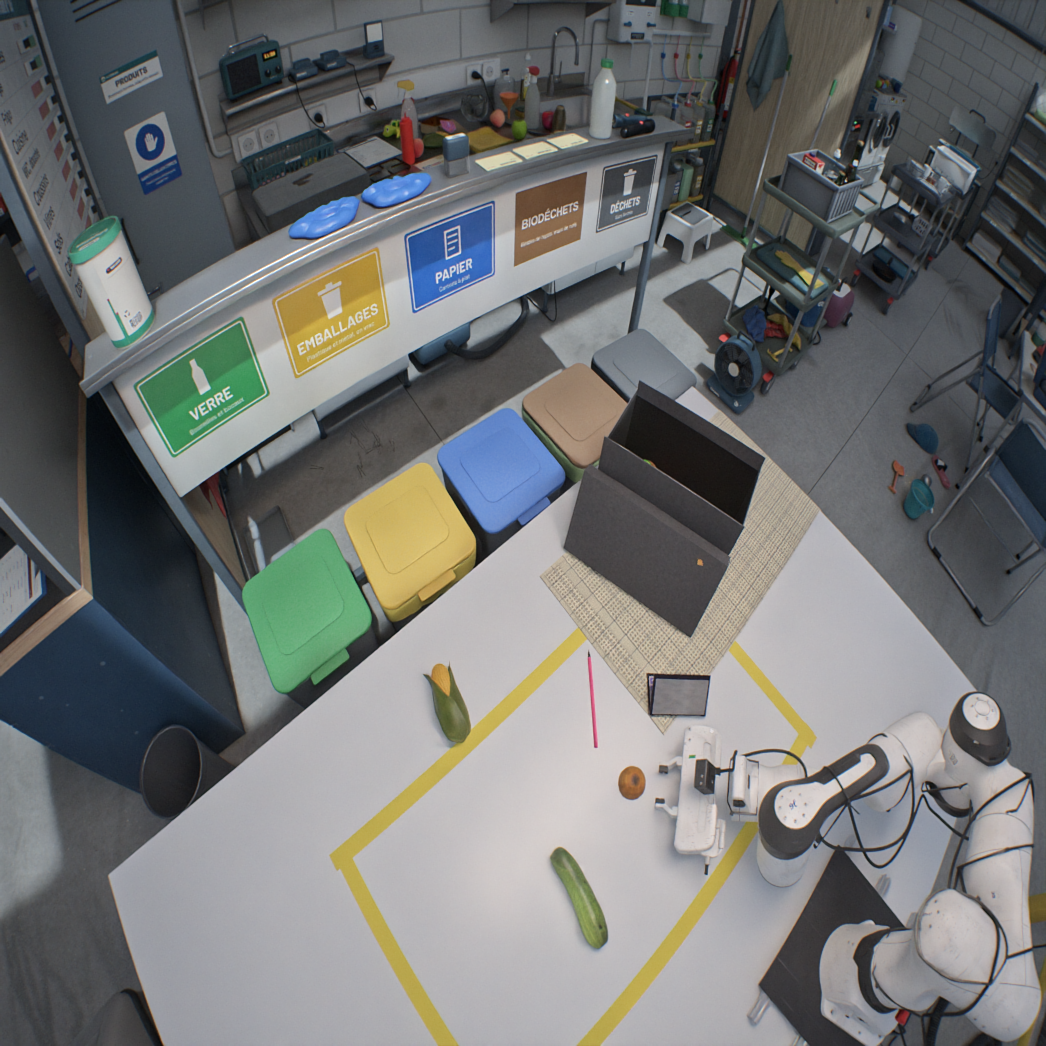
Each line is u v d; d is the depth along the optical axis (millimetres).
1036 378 1749
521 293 1406
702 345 2768
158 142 1137
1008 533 2223
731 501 1083
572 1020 667
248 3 1334
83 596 815
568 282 2724
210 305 740
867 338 3051
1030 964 349
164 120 1112
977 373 2324
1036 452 1540
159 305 750
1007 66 3365
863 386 2746
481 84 2243
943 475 2382
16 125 520
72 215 808
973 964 371
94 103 921
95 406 1214
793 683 992
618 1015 671
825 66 2422
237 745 1508
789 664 1015
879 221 2981
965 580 2032
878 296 3427
